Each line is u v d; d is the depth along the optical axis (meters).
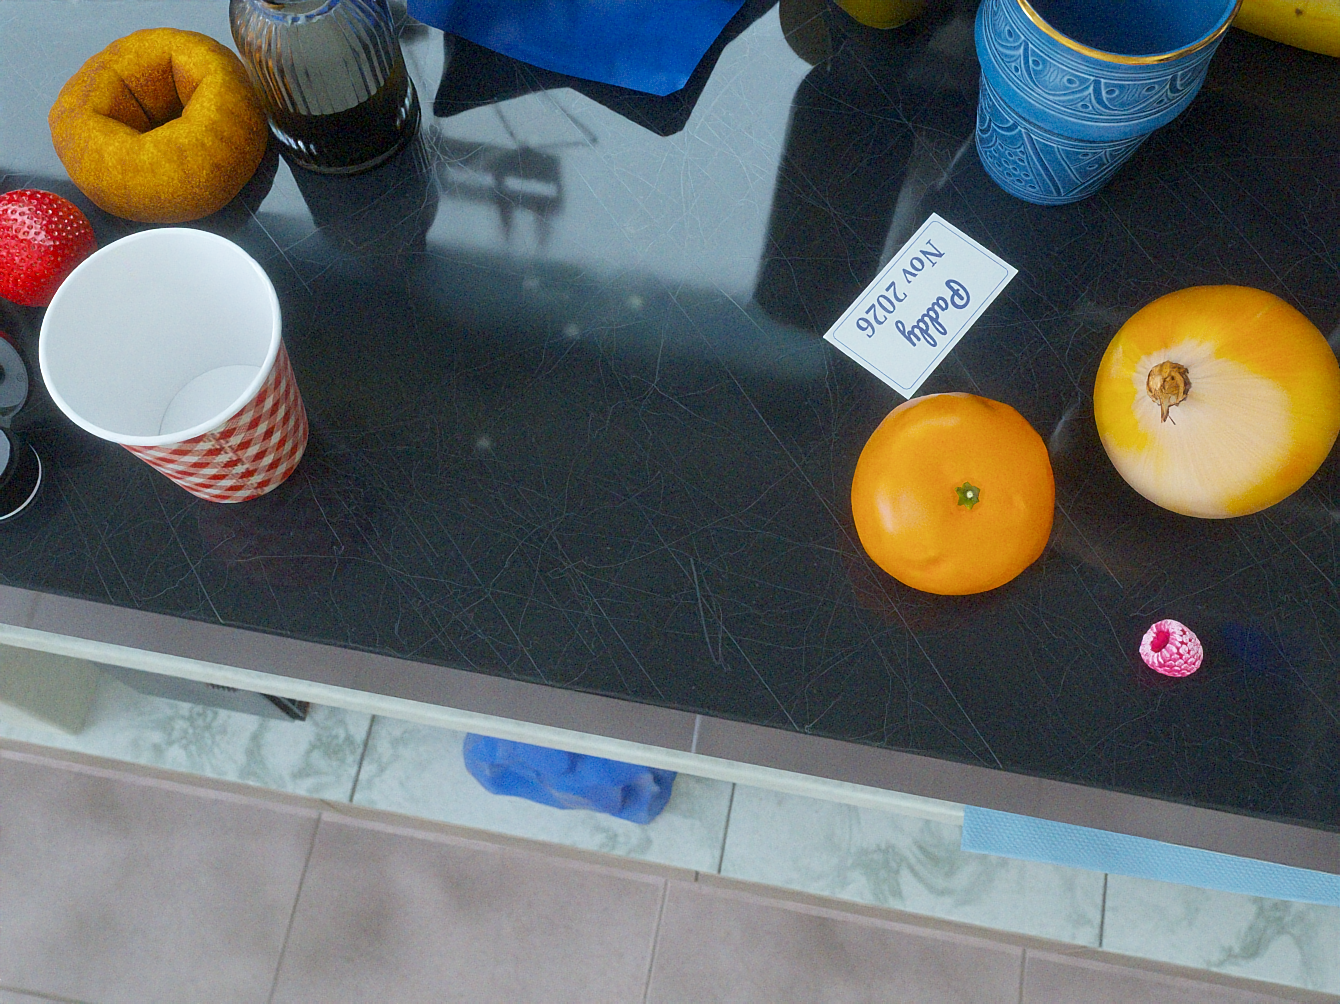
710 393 0.527
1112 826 0.547
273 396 0.460
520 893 1.219
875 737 0.483
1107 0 0.528
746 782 0.837
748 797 1.139
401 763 1.148
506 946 1.204
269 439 0.477
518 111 0.570
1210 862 0.798
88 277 0.455
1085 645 0.494
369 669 0.532
